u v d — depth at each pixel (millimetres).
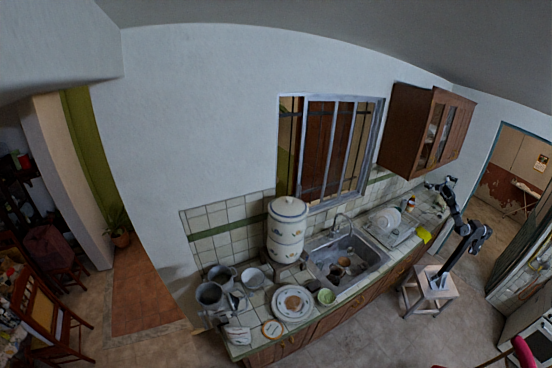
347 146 1390
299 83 941
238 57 749
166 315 1731
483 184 3737
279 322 1006
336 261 1599
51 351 820
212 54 695
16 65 86
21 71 95
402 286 1959
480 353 1204
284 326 995
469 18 257
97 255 1921
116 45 451
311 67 924
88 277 1902
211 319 913
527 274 1257
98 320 1496
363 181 1687
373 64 1091
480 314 1580
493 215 3268
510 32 219
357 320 1788
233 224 1170
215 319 930
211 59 704
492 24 231
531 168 2597
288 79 904
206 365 1374
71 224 1609
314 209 1532
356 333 1668
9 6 54
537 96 589
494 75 642
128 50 537
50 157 1252
